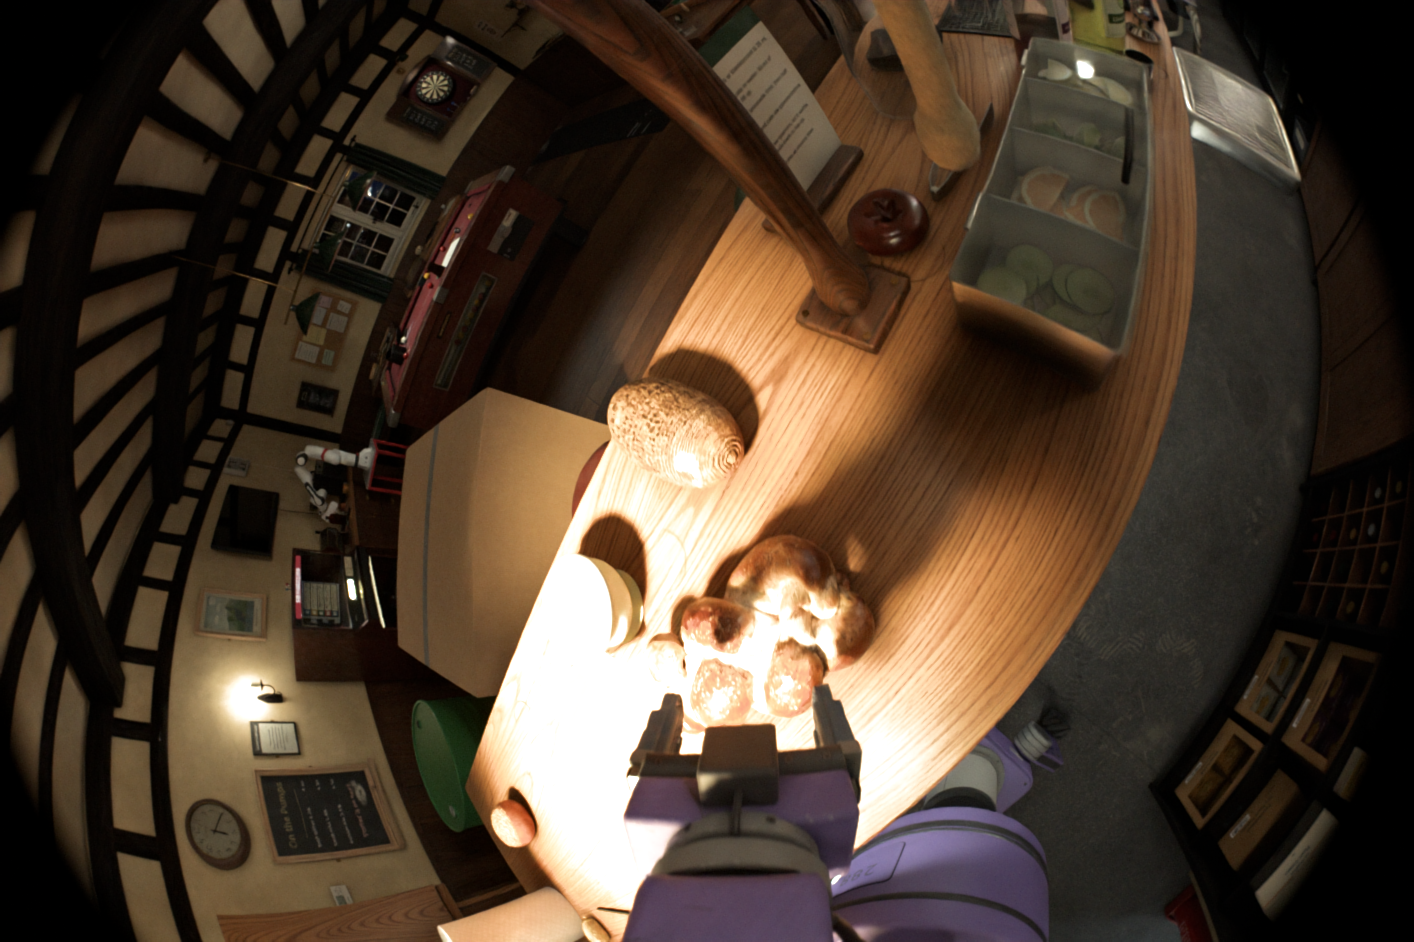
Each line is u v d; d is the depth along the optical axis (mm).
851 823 122
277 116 1155
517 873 572
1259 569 425
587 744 490
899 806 261
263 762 1112
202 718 971
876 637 310
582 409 2383
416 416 2565
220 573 1776
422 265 3538
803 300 397
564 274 2852
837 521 348
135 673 709
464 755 1199
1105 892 442
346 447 4377
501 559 1141
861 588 325
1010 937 152
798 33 1844
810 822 124
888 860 347
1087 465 224
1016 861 263
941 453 301
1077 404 232
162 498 1621
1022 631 239
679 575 441
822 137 353
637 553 482
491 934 349
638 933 71
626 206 2538
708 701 314
